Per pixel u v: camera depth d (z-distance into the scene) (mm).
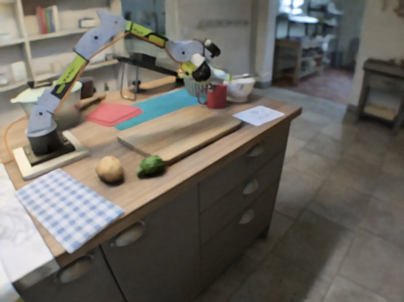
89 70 2266
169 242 746
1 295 332
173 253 786
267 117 968
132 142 750
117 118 950
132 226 585
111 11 2150
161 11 4424
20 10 1475
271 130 912
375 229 1565
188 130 819
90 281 549
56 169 650
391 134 2921
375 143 2689
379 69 2665
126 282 655
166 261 772
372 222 1626
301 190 1981
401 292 1129
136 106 1078
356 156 2436
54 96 627
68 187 582
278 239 1552
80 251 451
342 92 4496
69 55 2060
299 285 1250
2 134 865
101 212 512
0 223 465
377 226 1588
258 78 4426
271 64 4400
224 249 1095
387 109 3165
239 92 1060
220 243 1035
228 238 1080
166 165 676
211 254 1010
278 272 1334
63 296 497
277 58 4721
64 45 1989
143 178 626
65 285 493
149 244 675
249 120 940
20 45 1708
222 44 3557
